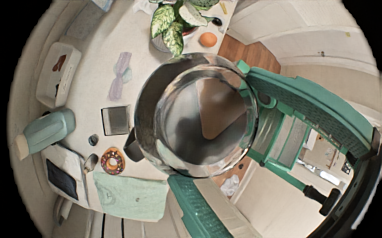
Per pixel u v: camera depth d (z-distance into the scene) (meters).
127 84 0.341
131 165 0.406
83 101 0.291
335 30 0.319
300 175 1.137
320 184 0.820
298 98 0.062
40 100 0.149
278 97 0.084
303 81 0.058
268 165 0.497
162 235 0.595
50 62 0.154
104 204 0.381
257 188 1.706
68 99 0.261
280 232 0.984
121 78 0.314
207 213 0.085
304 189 0.298
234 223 0.701
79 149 0.314
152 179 0.449
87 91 0.290
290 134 0.815
